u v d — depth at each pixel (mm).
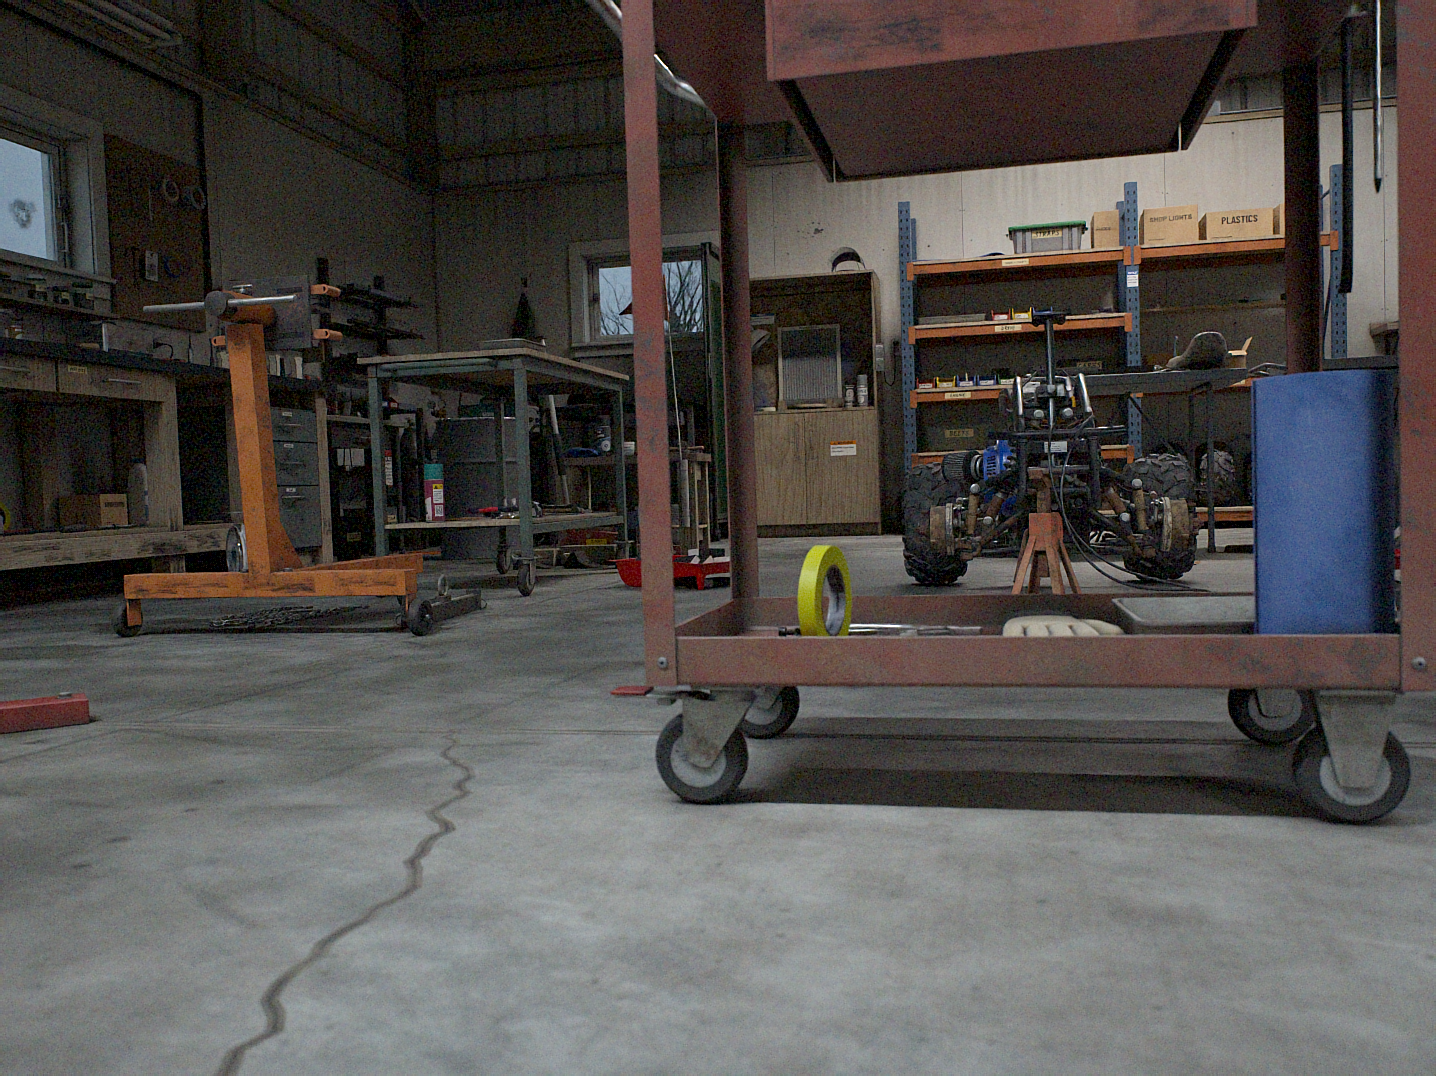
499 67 8539
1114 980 797
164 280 5754
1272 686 1101
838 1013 761
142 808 1335
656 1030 746
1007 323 7142
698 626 1423
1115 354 7548
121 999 819
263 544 2962
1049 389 2990
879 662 1181
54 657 2723
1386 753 1108
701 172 8091
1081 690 1875
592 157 8456
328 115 7606
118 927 960
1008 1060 692
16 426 4904
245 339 2908
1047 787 1297
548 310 8390
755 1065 696
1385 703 1102
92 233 5338
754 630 1635
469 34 8391
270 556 2969
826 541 6992
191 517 5453
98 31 5385
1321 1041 703
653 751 1540
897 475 7897
